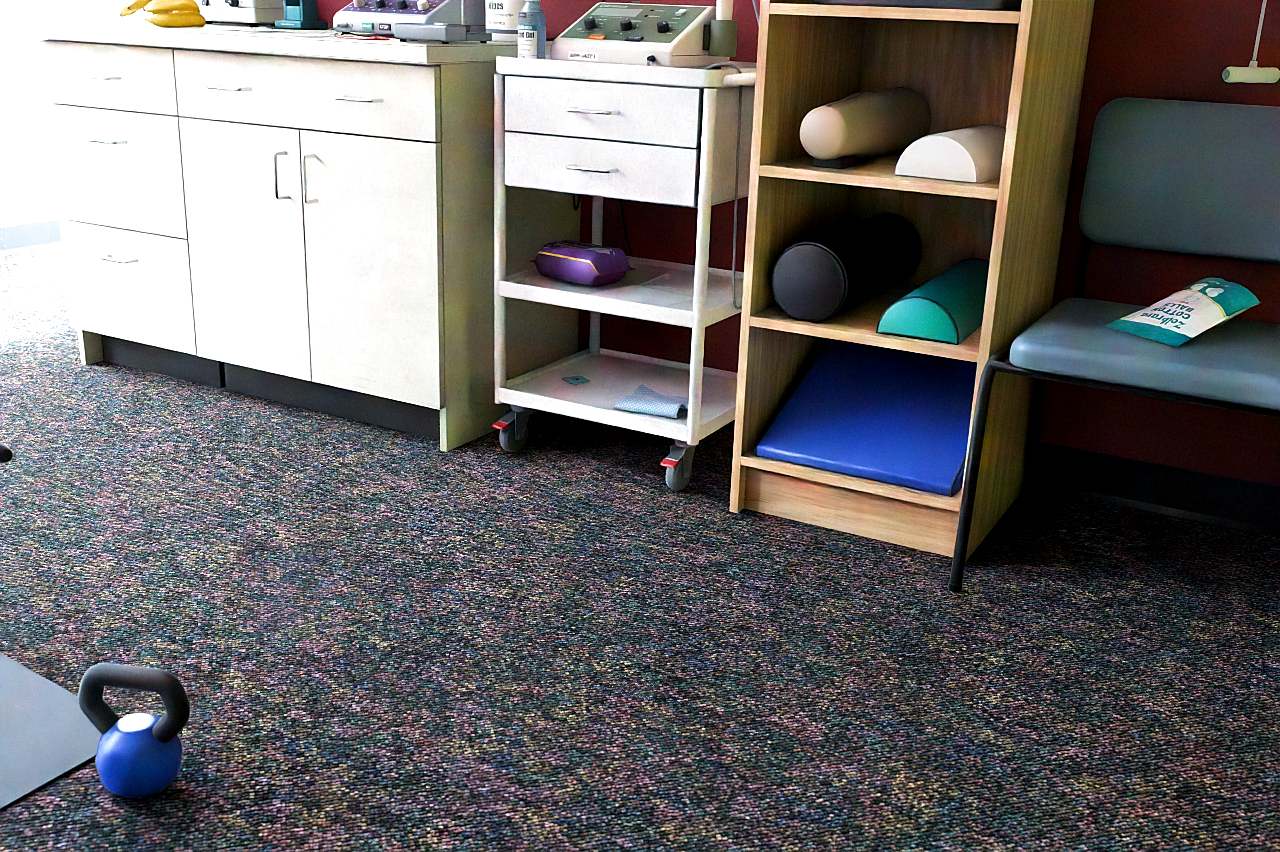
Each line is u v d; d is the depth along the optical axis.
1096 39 2.426
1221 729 1.800
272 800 1.562
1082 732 1.779
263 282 2.896
